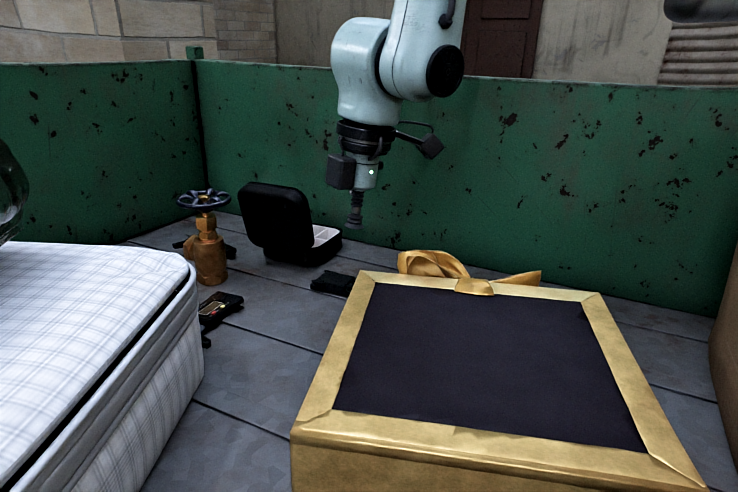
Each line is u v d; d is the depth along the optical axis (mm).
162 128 857
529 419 370
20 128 665
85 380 319
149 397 392
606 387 406
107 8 1149
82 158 745
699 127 589
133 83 792
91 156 756
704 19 688
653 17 3962
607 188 655
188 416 467
